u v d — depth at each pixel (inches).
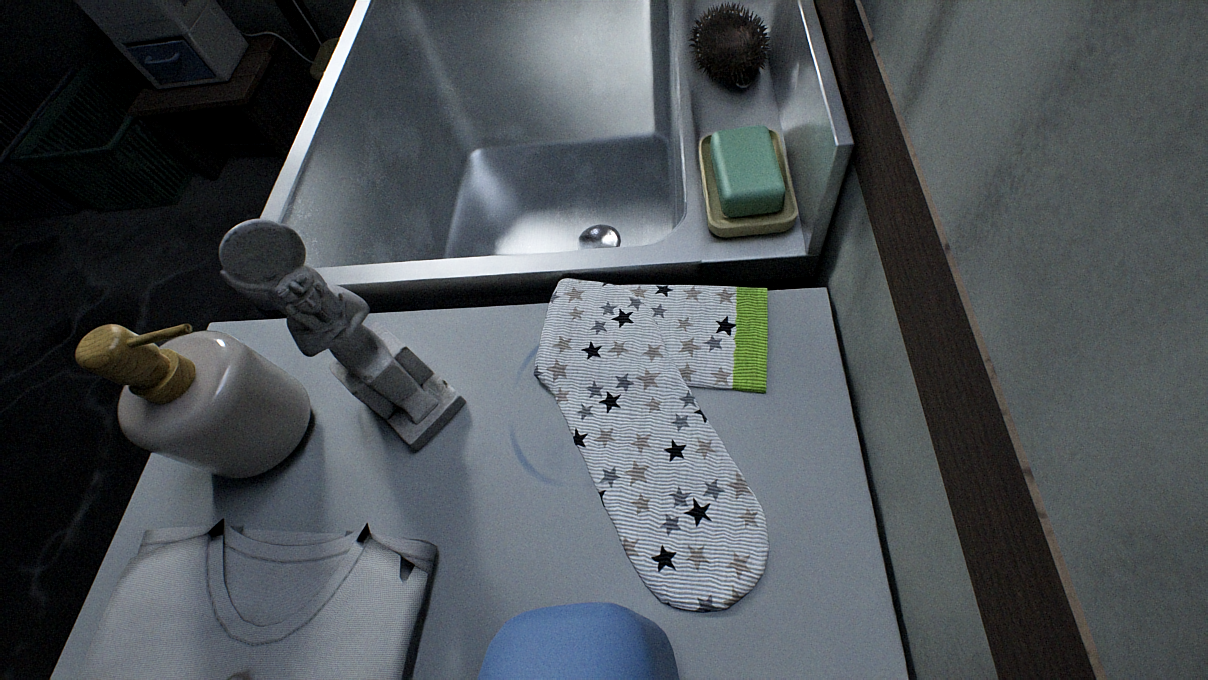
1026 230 7.55
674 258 18.50
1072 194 6.64
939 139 9.89
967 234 9.10
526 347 17.68
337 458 16.63
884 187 12.41
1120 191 5.92
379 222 29.05
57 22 72.22
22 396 60.17
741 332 16.74
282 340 19.19
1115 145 5.95
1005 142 7.92
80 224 73.71
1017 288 7.82
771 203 17.96
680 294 17.73
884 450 13.51
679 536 14.07
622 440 15.51
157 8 56.64
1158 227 5.47
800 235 18.26
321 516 15.79
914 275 11.06
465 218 37.68
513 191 38.35
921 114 10.55
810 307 16.99
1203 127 4.95
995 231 8.29
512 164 39.74
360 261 27.17
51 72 74.88
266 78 67.38
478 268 19.45
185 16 58.78
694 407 15.75
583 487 15.17
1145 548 5.83
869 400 14.43
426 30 33.42
